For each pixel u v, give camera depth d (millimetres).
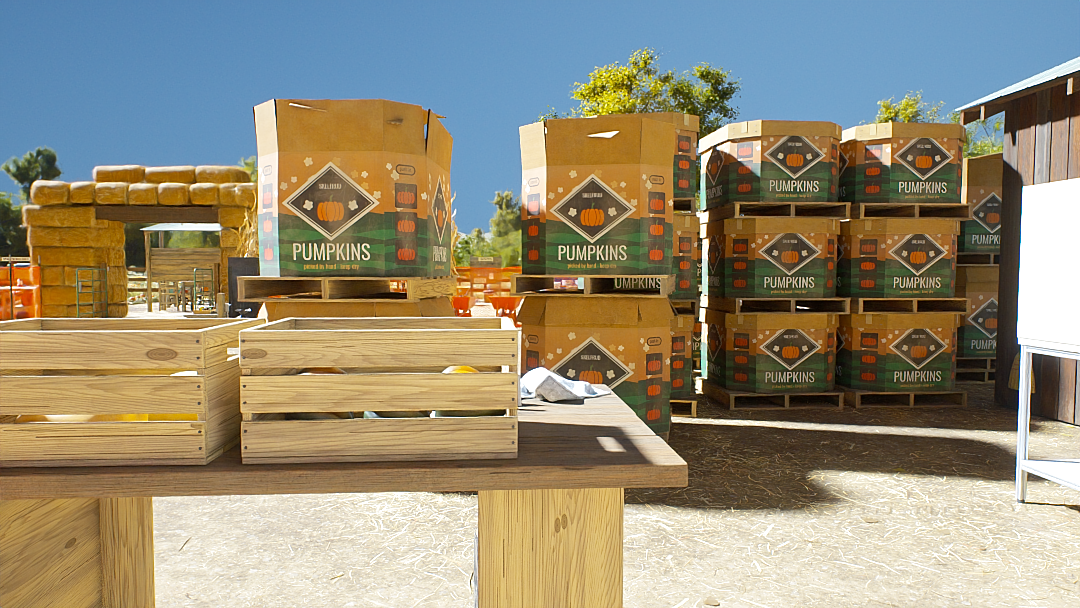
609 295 4686
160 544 3240
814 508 3741
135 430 1179
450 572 2949
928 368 6488
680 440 5226
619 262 4670
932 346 6480
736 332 6498
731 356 6539
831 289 6516
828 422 5852
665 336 4829
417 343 1207
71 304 15475
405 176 4180
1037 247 3687
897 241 6399
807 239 6349
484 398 1222
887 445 5093
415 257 4244
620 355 4712
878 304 7029
